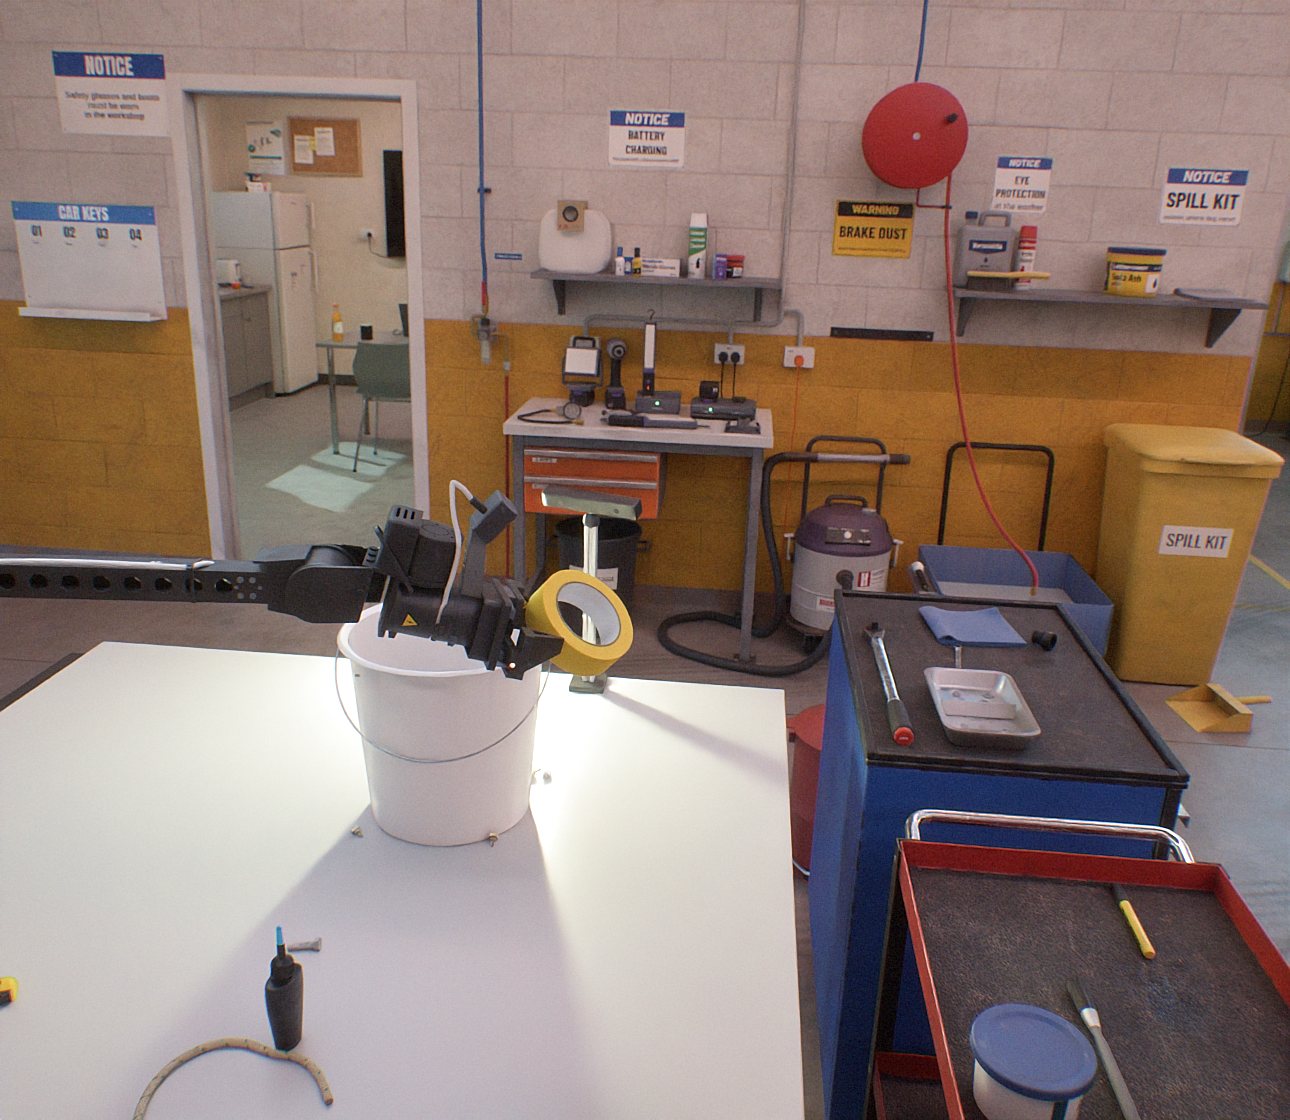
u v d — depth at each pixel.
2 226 4.499
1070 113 4.015
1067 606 3.834
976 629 2.171
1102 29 3.922
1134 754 1.716
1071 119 4.021
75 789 1.528
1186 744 3.709
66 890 1.314
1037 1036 1.111
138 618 4.441
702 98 4.111
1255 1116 1.110
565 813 1.512
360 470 6.805
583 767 1.634
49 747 1.636
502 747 1.405
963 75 4.008
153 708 1.766
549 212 4.129
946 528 4.539
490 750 1.394
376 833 1.451
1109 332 4.241
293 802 1.516
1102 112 4.005
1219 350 4.225
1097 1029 1.199
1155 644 4.095
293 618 4.497
